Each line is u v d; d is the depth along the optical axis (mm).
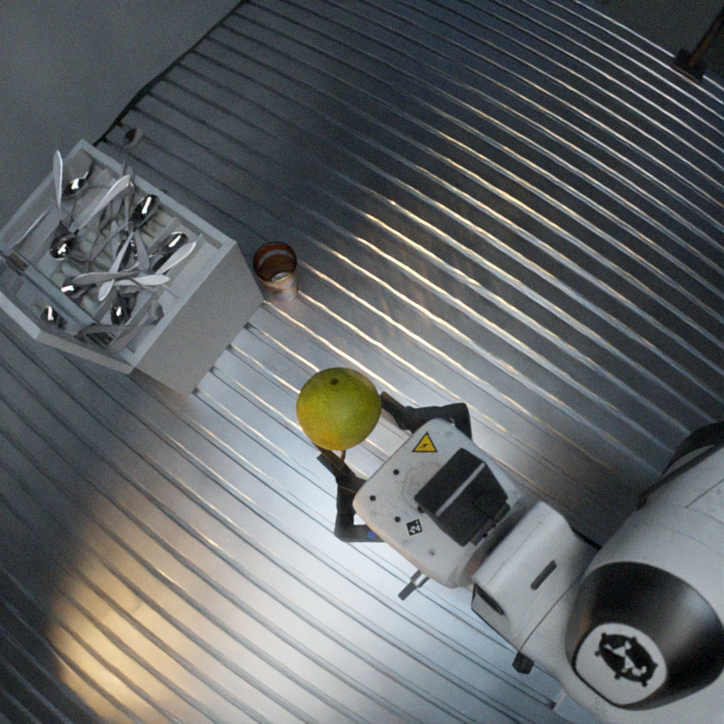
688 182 787
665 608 218
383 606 644
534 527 303
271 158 803
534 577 306
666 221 768
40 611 642
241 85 839
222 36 870
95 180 613
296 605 646
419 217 772
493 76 837
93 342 488
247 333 734
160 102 836
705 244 758
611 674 246
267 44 863
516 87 831
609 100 826
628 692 239
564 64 845
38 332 374
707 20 1275
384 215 773
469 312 745
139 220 571
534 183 785
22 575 654
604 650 245
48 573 655
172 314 549
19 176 721
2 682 615
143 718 607
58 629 636
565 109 820
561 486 676
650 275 746
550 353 720
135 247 579
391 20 872
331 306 741
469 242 761
